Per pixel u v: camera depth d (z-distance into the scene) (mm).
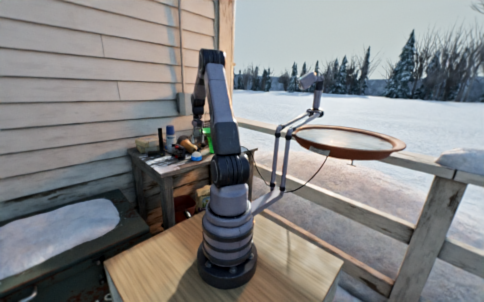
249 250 637
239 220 575
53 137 967
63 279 669
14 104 858
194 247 755
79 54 954
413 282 867
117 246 770
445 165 726
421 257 830
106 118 1093
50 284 646
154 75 1212
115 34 1029
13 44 809
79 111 1009
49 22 862
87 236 763
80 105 1009
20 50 833
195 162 1032
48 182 994
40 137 935
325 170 1504
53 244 711
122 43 1065
